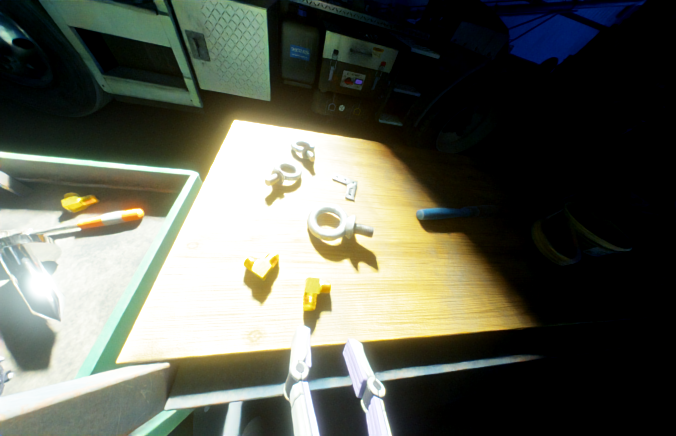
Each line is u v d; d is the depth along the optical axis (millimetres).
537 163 2220
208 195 298
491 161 602
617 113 1670
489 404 888
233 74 1268
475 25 1389
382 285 263
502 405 896
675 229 690
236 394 184
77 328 228
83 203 312
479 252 340
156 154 1449
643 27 2624
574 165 3241
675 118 2452
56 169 314
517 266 338
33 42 1121
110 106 1700
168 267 222
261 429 614
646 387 1089
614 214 1129
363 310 237
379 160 468
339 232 275
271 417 714
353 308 236
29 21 1032
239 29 1081
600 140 1928
